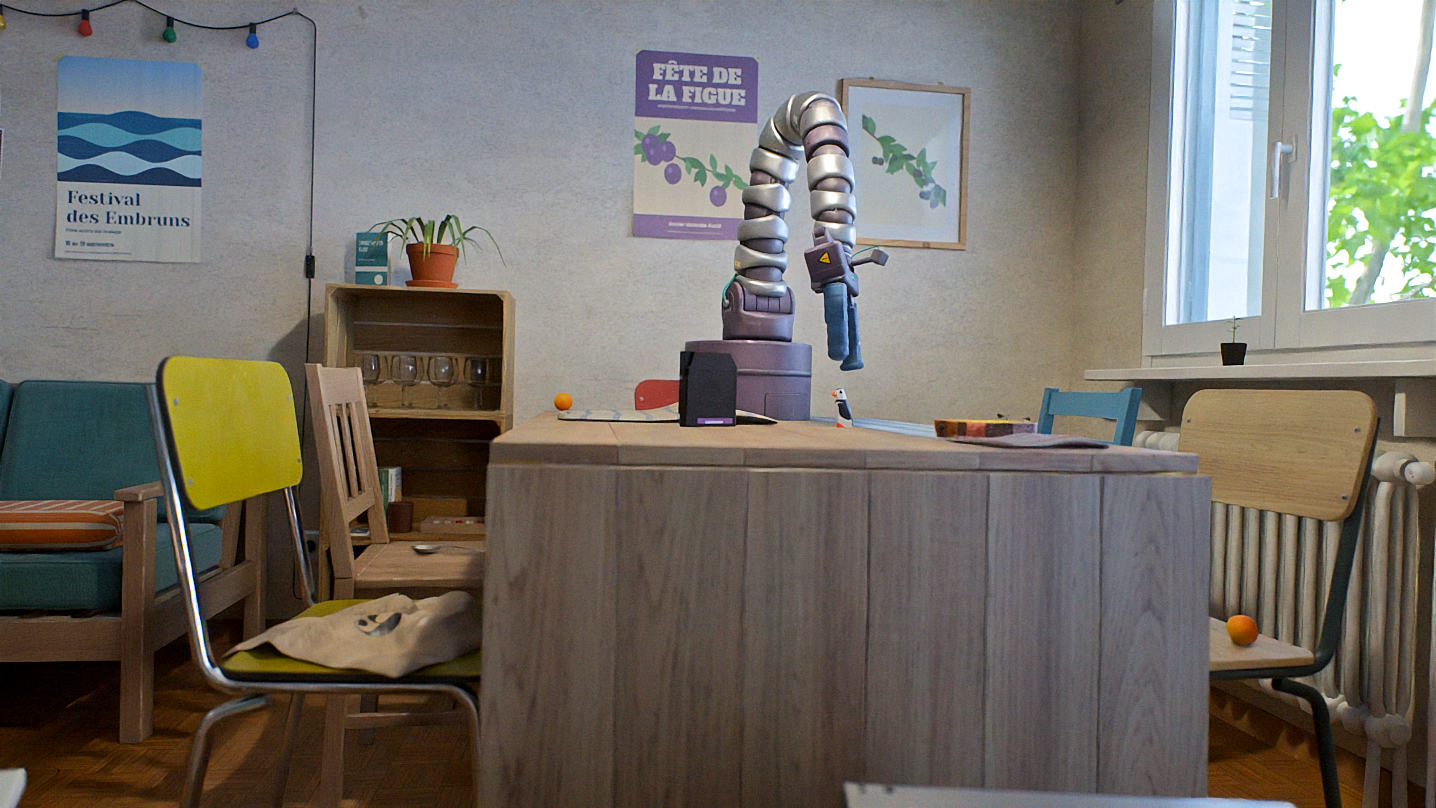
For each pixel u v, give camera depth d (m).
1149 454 1.149
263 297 2.885
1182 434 1.755
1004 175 3.216
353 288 2.650
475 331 2.964
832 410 3.146
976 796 0.816
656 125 3.045
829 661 1.063
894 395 3.176
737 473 1.052
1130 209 2.921
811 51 3.113
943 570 1.084
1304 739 2.149
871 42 3.142
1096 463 1.139
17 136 2.780
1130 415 1.941
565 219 3.010
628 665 1.031
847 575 1.068
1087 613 1.109
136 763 1.969
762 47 3.090
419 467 2.961
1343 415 1.423
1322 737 1.392
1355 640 1.887
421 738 2.150
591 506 1.028
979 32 3.194
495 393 2.977
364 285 2.643
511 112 2.980
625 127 3.032
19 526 2.093
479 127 2.967
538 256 3.000
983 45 3.197
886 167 3.150
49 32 2.787
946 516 1.086
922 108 3.164
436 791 1.874
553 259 3.007
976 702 1.087
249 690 1.175
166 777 1.905
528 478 1.019
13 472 2.569
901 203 3.160
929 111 3.168
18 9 2.774
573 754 1.021
